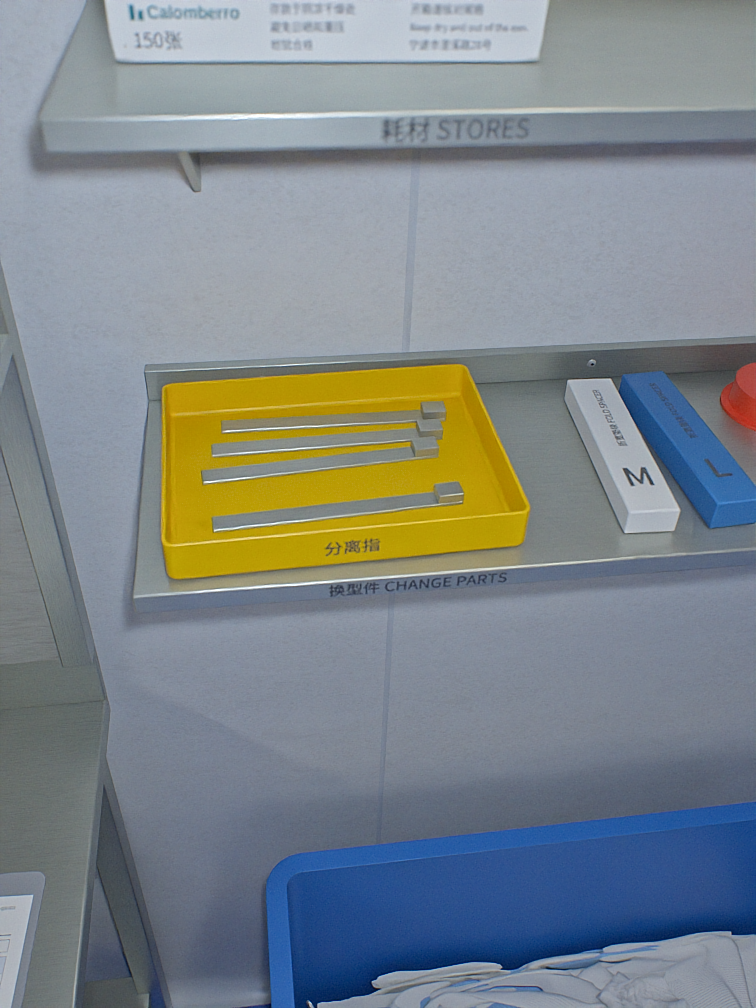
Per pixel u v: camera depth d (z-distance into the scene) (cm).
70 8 63.3
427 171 73.9
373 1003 125.3
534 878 117.2
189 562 64.5
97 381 81.9
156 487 73.3
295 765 122.5
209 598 65.4
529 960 132.7
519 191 76.1
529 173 75.2
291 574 66.4
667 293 84.2
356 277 79.0
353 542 65.8
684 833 115.1
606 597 109.6
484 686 117.2
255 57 51.1
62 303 76.8
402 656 111.3
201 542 63.6
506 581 68.4
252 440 77.6
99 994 139.0
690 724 129.0
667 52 55.6
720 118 48.3
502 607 108.2
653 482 72.0
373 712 117.5
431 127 46.6
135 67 50.1
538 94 48.6
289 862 109.2
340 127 45.9
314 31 50.6
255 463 75.3
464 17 51.0
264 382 79.5
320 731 118.5
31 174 69.9
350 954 123.7
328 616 105.1
